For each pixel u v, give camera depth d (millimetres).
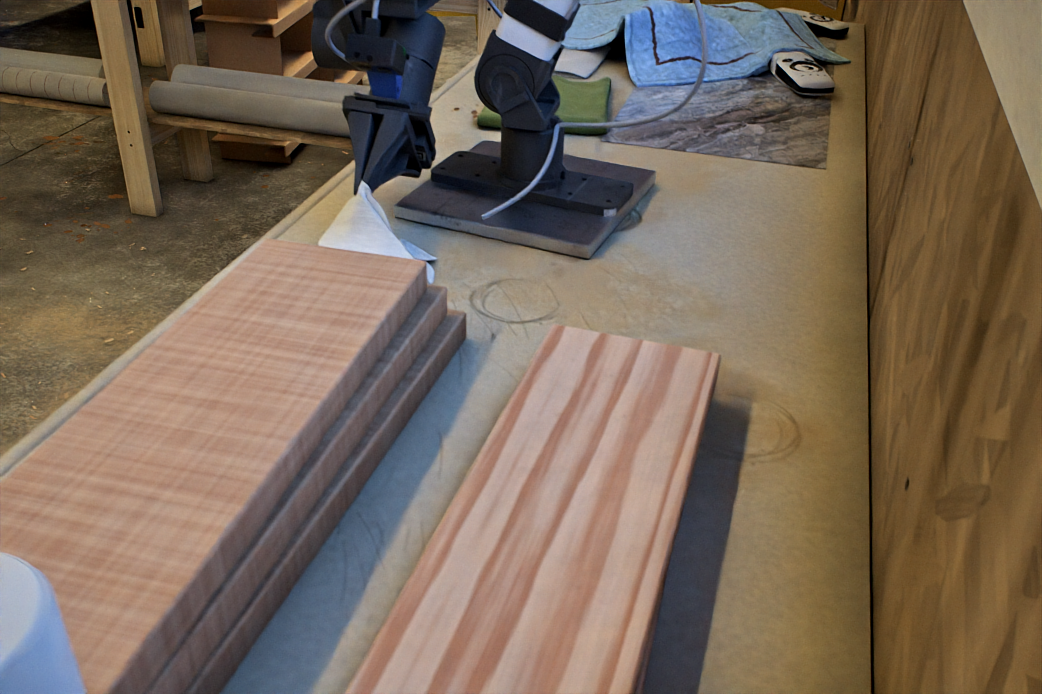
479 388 735
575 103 1258
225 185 3294
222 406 580
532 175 981
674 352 714
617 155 1141
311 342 642
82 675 416
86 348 2434
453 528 552
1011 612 307
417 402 708
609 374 687
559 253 926
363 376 648
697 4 812
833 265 921
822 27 1595
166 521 497
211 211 3120
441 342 741
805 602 564
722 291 873
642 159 1133
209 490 517
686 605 560
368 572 574
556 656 478
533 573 525
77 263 2804
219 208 3140
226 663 500
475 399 723
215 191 3251
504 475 592
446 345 748
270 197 3223
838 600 566
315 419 580
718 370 719
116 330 2508
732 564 588
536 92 935
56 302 2618
